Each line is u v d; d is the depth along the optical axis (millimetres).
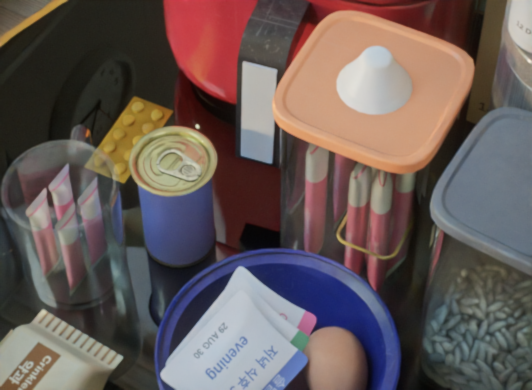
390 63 819
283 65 907
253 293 862
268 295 878
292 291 910
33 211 912
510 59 833
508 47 832
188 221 946
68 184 934
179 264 985
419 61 854
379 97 825
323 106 832
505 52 840
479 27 1065
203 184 918
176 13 1008
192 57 1027
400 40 865
